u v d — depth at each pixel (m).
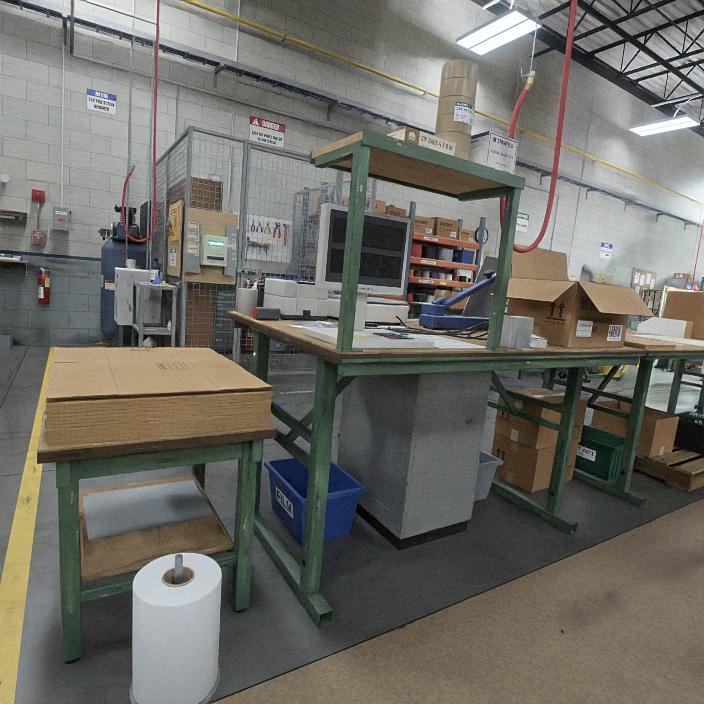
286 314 1.756
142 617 1.026
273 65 6.006
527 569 1.781
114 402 1.089
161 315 4.948
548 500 2.169
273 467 1.993
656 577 1.787
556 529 2.113
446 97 1.269
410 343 1.277
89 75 4.982
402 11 6.856
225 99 5.771
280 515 1.978
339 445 2.212
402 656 1.300
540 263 2.000
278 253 6.489
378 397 1.932
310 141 6.462
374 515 1.960
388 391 1.871
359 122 6.810
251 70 5.615
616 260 11.058
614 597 1.643
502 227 1.369
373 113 6.727
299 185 6.493
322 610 1.393
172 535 1.420
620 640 1.431
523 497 2.308
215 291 4.204
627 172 10.511
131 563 1.267
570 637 1.428
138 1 5.092
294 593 1.529
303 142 6.411
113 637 1.273
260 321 1.627
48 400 1.036
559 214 9.617
